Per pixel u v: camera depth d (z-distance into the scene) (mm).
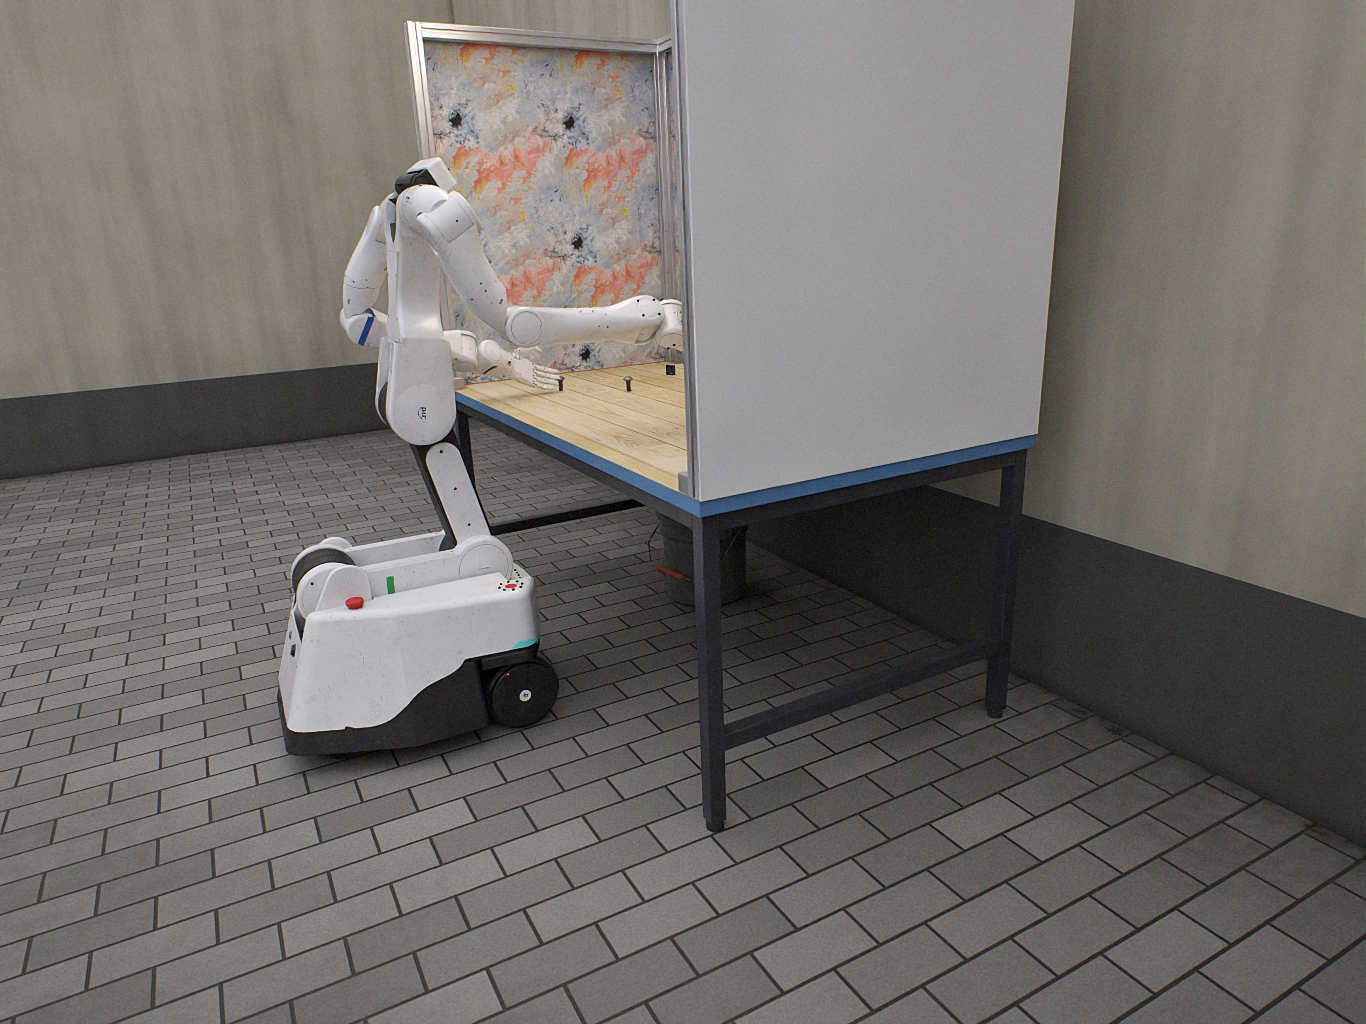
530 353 3075
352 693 2028
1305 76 1549
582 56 2912
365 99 5428
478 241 1853
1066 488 2142
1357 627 1633
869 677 1958
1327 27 1508
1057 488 2165
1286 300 1640
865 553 2871
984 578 2431
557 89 2899
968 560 2472
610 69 2968
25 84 4653
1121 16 1817
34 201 4791
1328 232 1561
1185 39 1715
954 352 1783
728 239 1468
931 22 1559
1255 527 1763
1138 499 1978
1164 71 1761
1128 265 1900
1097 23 1865
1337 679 1679
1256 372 1709
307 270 5510
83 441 5171
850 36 1486
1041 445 2184
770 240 1508
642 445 2015
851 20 1480
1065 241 2024
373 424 5931
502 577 2192
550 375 2744
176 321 5243
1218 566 1844
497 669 2169
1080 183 1965
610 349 3219
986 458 1930
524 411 2479
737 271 1491
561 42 2830
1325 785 1733
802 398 1624
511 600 2095
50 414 5062
